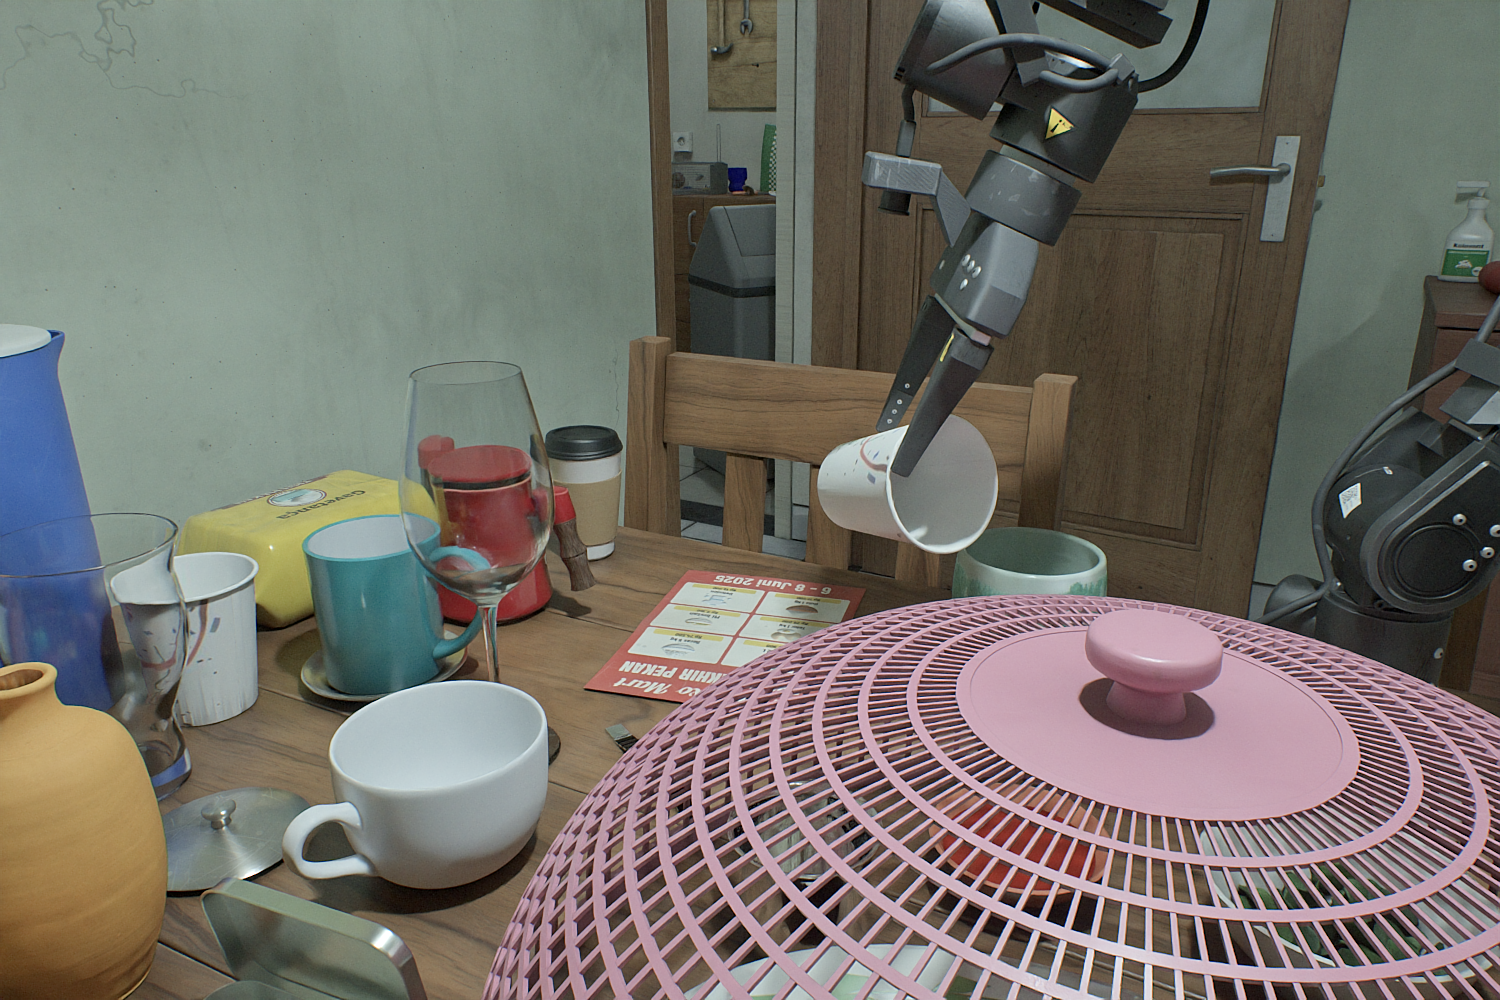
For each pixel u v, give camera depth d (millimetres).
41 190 944
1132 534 2429
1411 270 2186
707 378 1053
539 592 821
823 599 850
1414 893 277
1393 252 2191
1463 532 563
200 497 1117
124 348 1025
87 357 997
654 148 1719
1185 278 2228
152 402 1057
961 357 547
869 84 2486
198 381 1095
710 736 382
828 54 2511
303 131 1160
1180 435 2318
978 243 564
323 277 1208
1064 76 529
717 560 927
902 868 293
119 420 1031
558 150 1526
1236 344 2208
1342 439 2328
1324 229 2233
